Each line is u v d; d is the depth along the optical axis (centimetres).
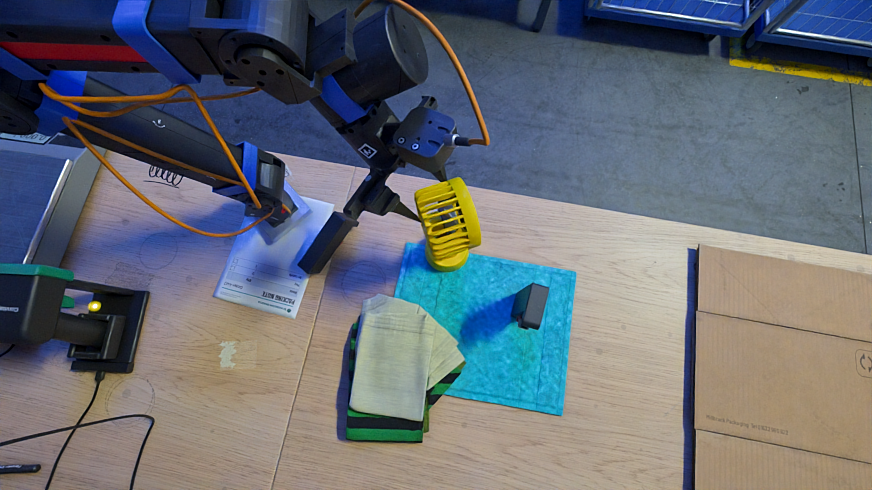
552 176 166.0
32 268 46.3
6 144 65.1
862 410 57.1
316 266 61.2
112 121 37.7
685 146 169.3
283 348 61.3
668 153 168.5
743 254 63.2
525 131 171.6
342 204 67.4
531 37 184.3
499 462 57.0
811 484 54.7
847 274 62.3
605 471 56.6
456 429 58.2
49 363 60.9
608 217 66.5
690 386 59.5
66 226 64.0
